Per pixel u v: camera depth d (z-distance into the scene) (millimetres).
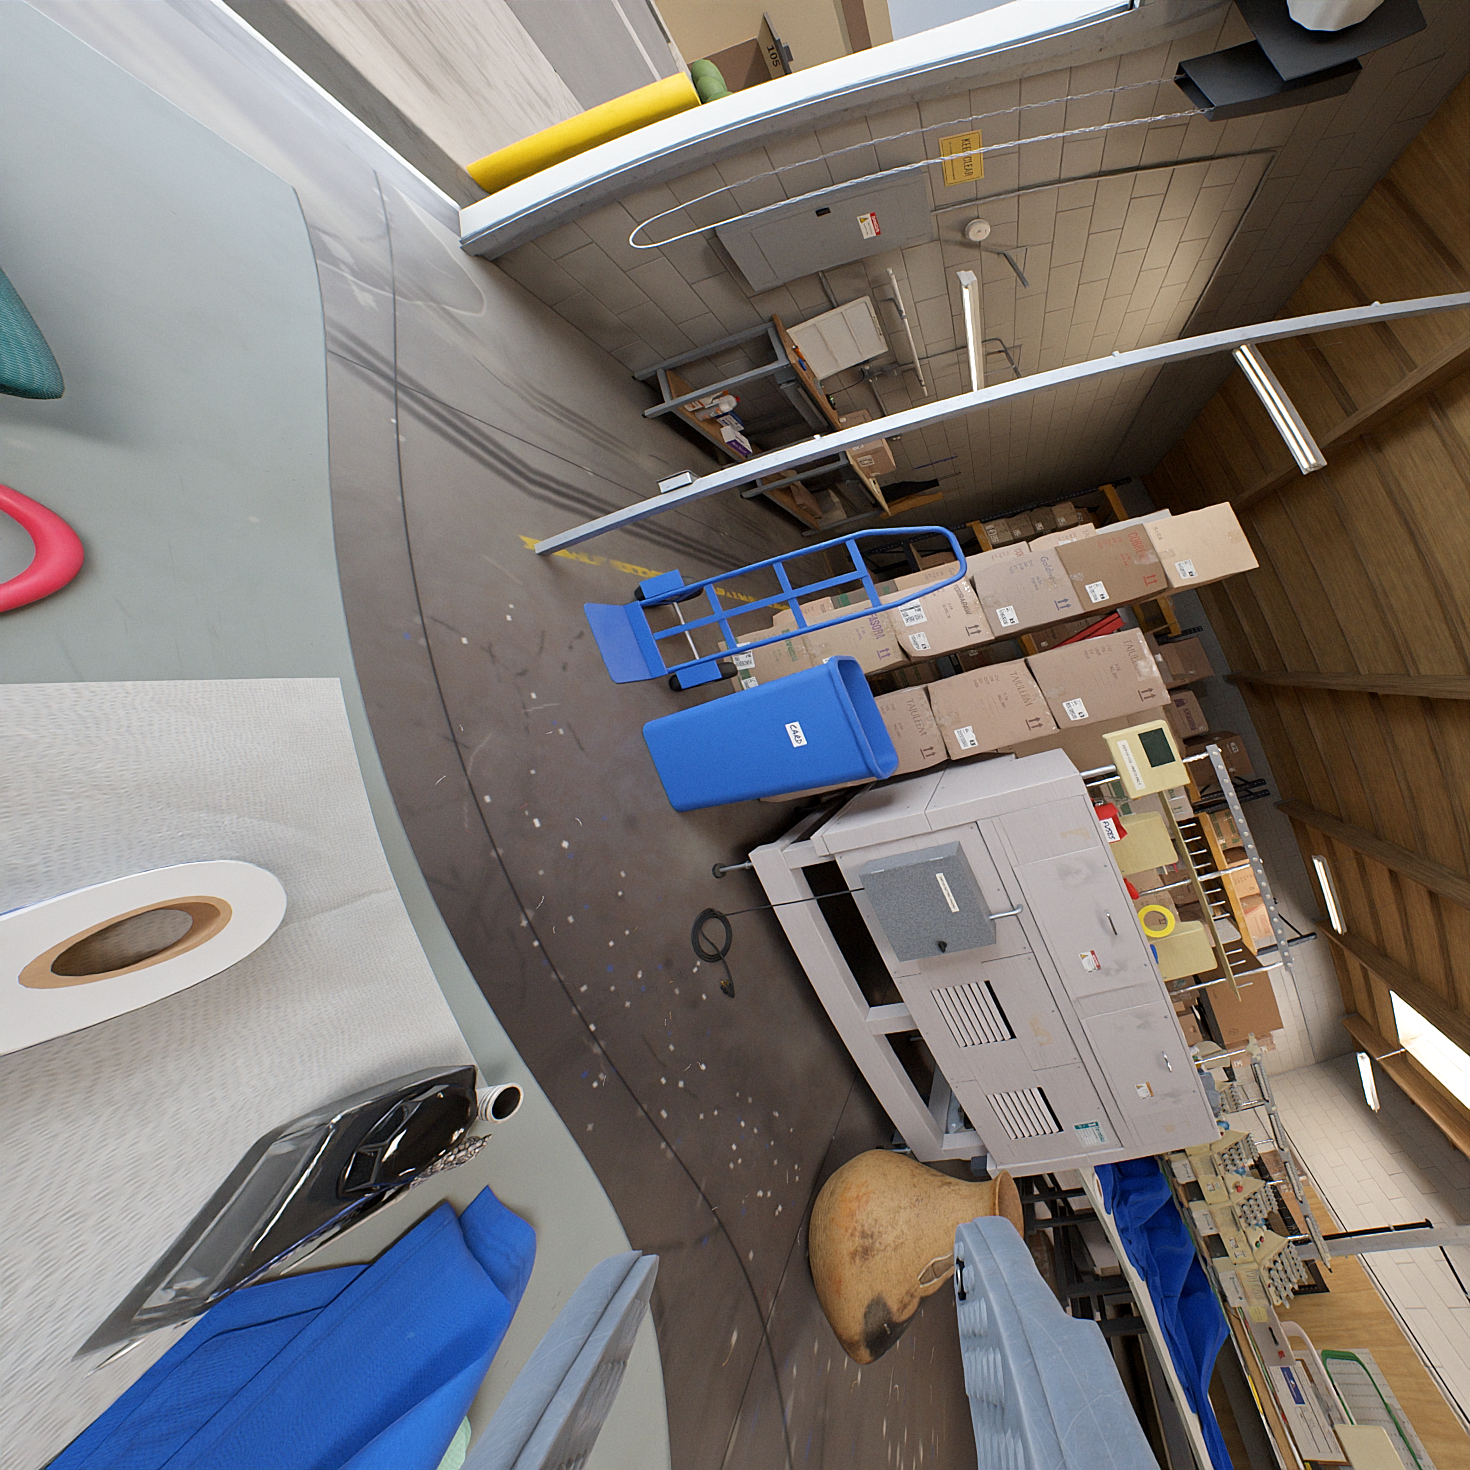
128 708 172
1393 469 3058
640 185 1384
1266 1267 1788
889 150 1516
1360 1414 2553
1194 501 6042
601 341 2103
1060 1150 1364
